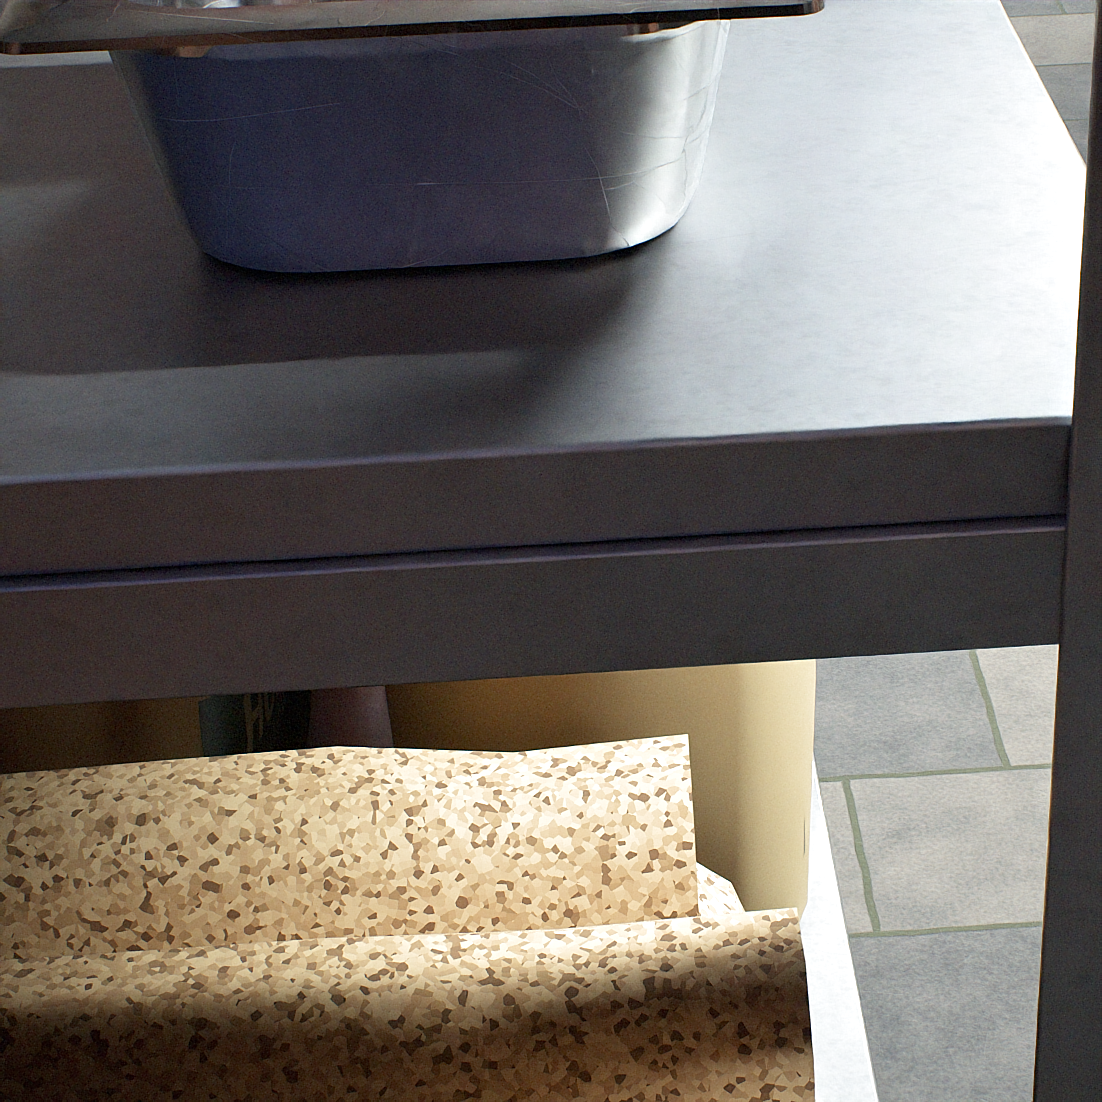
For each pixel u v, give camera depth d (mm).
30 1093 854
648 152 535
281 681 500
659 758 976
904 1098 1330
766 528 494
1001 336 515
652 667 504
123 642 493
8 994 871
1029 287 535
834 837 1520
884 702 1639
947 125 613
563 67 516
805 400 494
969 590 500
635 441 483
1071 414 487
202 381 508
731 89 637
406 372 509
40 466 480
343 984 871
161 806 958
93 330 530
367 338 523
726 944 885
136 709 1184
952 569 497
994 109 621
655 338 519
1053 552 497
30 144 619
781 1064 863
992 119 615
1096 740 517
